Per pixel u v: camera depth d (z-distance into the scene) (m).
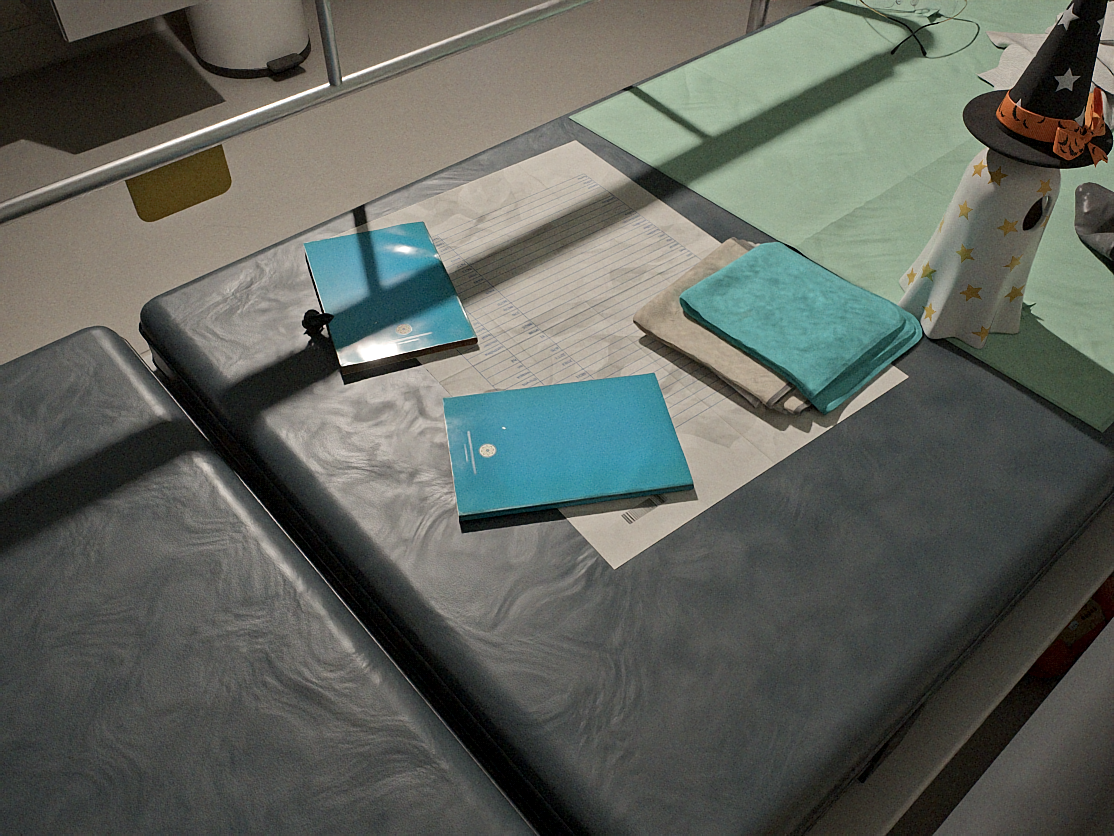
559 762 0.518
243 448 0.693
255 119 0.819
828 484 0.652
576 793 0.508
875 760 0.576
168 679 0.545
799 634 0.572
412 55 0.896
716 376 0.721
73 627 0.567
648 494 0.639
